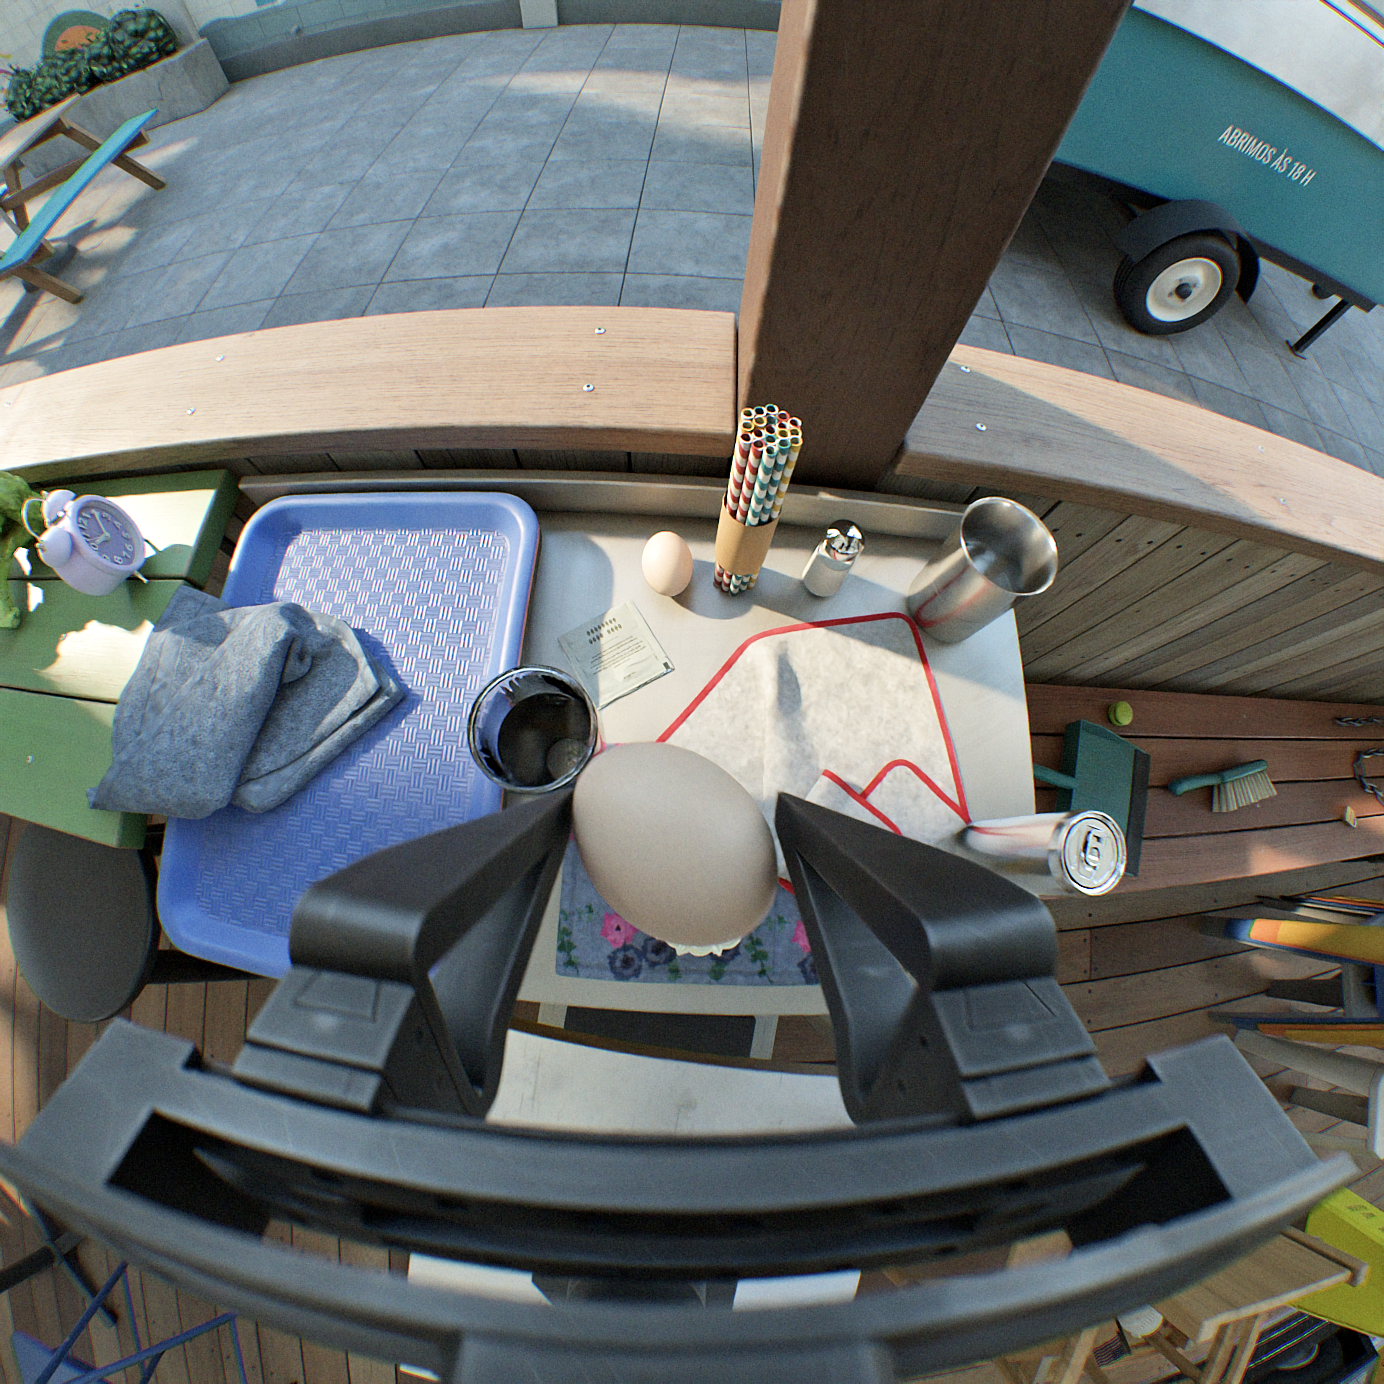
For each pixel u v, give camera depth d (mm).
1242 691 1049
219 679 392
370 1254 930
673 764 127
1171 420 477
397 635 459
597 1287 341
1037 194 2344
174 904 364
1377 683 913
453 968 97
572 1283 348
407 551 484
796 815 124
